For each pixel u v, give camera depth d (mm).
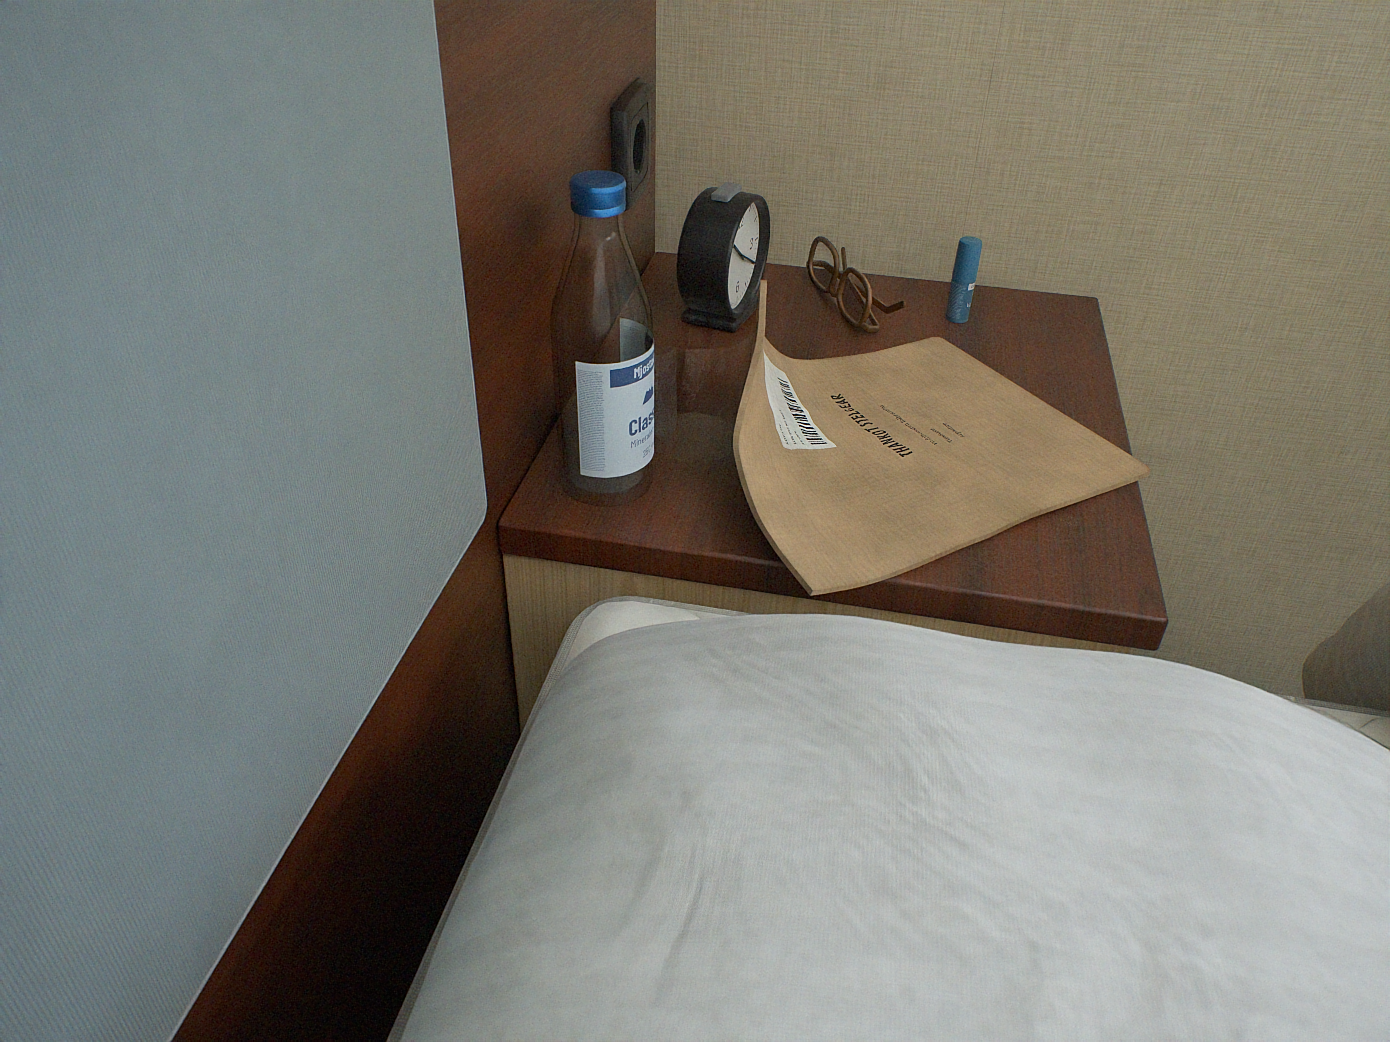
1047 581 630
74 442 270
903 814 323
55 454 264
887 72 910
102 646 291
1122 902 296
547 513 672
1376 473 1028
